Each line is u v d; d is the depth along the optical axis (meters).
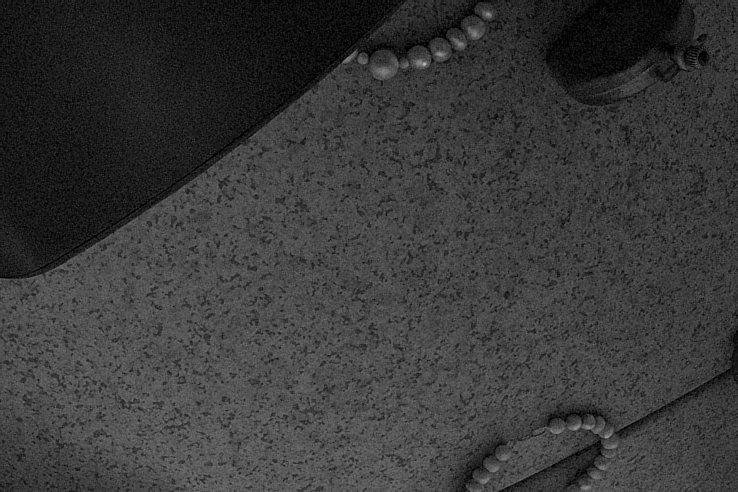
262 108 0.090
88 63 0.065
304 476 0.248
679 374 0.277
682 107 0.224
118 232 0.195
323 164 0.202
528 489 0.281
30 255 0.081
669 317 0.262
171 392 0.220
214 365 0.220
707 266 0.256
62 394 0.211
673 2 0.163
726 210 0.248
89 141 0.073
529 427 0.266
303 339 0.224
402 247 0.219
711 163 0.237
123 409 0.218
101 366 0.210
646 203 0.236
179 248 0.201
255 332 0.219
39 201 0.075
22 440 0.214
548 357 0.253
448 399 0.249
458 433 0.257
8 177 0.069
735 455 0.315
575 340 0.253
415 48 0.189
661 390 0.278
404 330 0.232
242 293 0.212
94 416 0.217
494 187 0.219
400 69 0.196
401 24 0.191
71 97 0.067
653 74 0.165
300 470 0.246
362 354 0.232
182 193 0.195
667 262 0.250
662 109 0.223
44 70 0.062
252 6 0.076
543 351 0.251
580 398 0.267
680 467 0.305
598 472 0.280
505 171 0.217
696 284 0.259
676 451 0.299
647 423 0.285
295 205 0.205
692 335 0.270
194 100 0.080
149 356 0.213
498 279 0.233
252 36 0.079
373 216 0.213
